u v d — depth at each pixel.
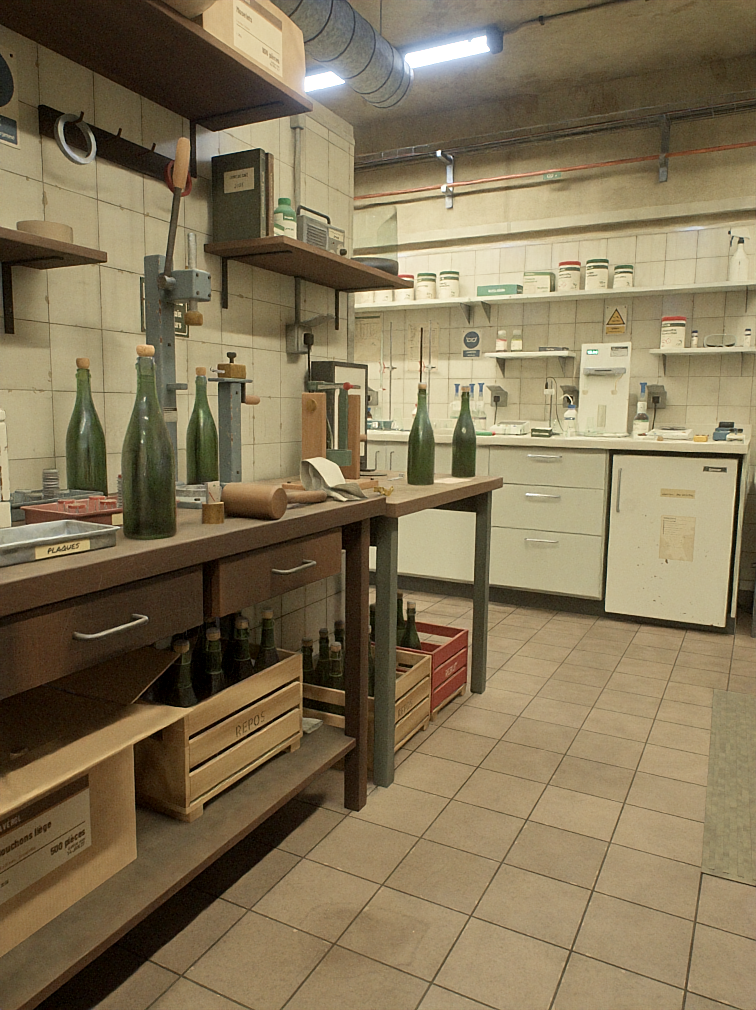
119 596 1.115
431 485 2.333
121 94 1.825
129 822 1.364
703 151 3.745
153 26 1.533
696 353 3.835
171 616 1.219
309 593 2.768
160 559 1.170
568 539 3.715
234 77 1.766
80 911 1.239
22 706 1.484
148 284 1.693
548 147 4.175
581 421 4.108
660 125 3.780
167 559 1.184
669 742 2.349
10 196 1.582
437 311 4.586
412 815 1.910
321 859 1.720
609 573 3.644
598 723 2.484
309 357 2.529
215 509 1.394
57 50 1.642
